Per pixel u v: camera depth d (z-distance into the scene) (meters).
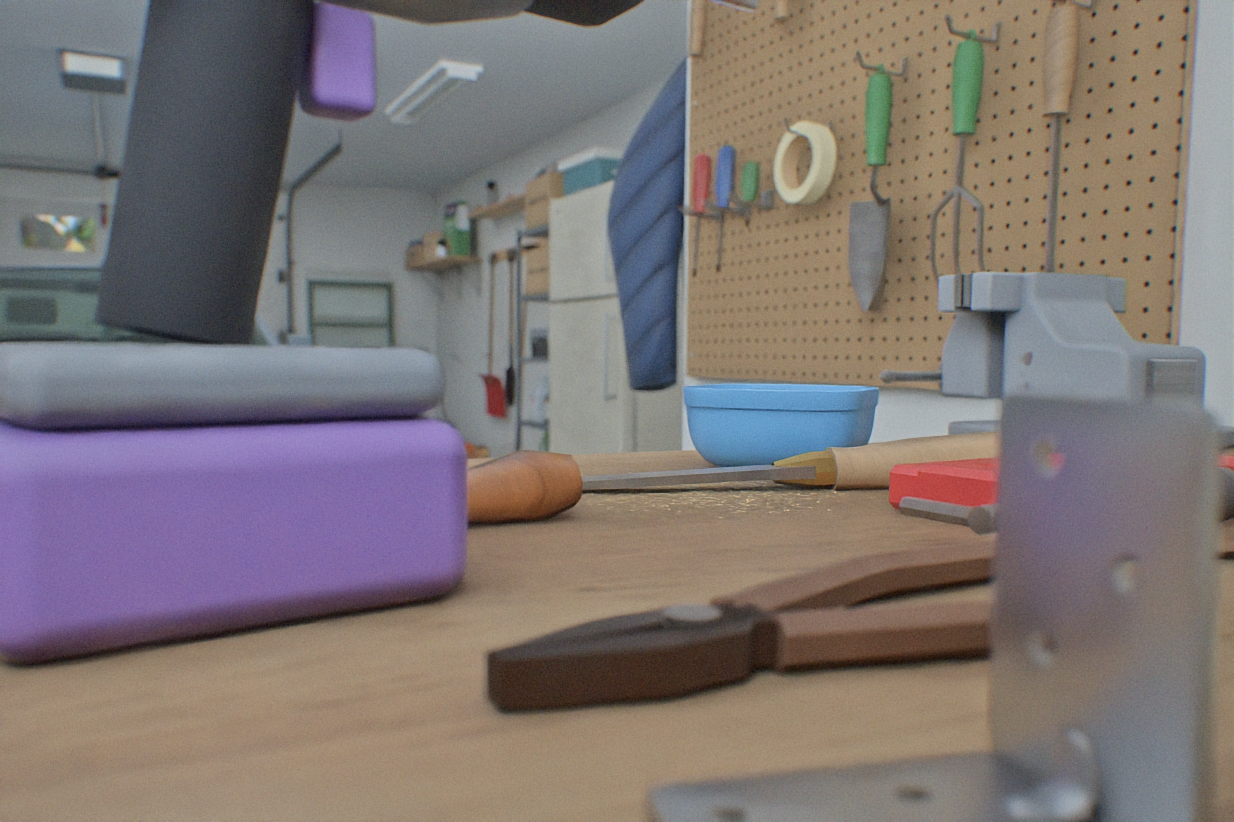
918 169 1.305
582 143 6.597
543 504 0.389
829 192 1.468
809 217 1.511
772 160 1.594
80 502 0.211
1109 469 0.138
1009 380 0.773
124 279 0.240
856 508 0.434
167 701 0.193
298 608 0.242
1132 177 1.035
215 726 0.180
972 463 0.428
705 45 1.767
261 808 0.148
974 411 1.260
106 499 0.214
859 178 1.409
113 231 0.245
